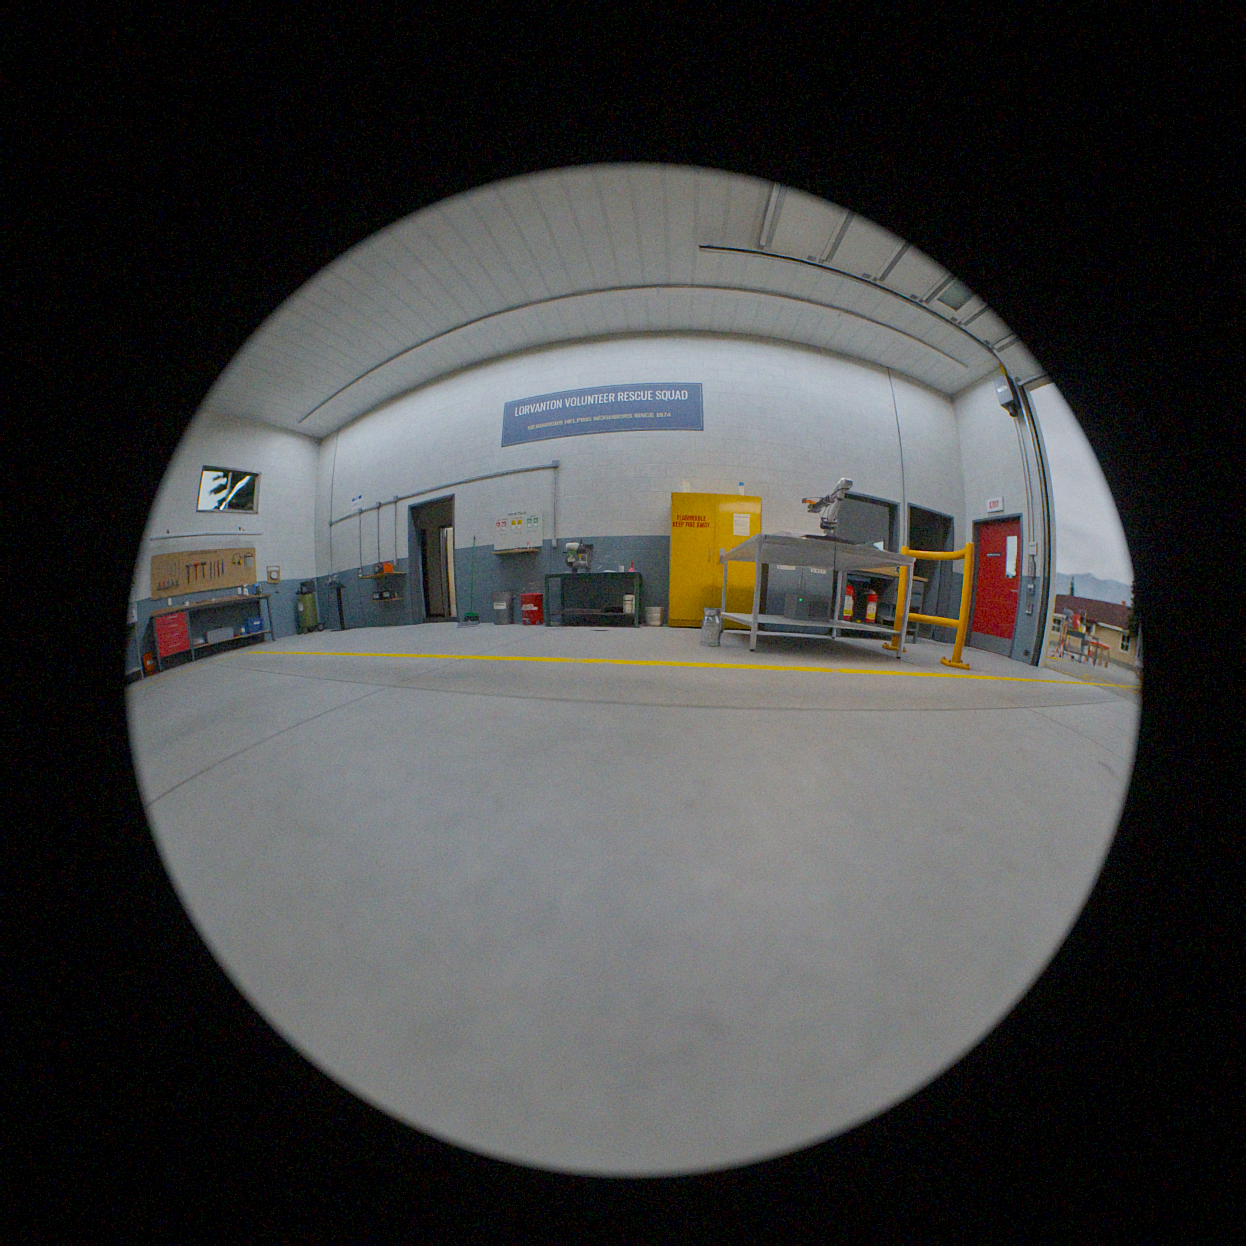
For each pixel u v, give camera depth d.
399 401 3.324
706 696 1.112
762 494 3.353
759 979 0.211
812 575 3.123
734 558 2.872
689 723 0.874
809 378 2.749
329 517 4.036
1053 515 1.323
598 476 3.522
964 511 2.851
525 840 0.420
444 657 1.766
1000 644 2.599
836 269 1.120
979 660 2.070
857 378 2.598
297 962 0.125
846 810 0.461
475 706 0.968
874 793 0.495
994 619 2.692
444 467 3.642
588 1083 0.115
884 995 0.149
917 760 0.585
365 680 1.223
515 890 0.327
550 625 3.666
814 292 1.594
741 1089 0.101
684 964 0.239
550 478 3.584
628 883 0.353
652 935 0.277
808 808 0.482
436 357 2.721
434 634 2.984
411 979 0.178
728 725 0.857
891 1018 0.120
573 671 1.455
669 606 3.399
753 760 0.662
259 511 2.745
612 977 0.225
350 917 0.219
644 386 3.092
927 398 2.414
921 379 2.287
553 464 3.490
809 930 0.257
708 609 2.179
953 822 0.360
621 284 1.946
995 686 1.178
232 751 0.443
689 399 3.089
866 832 0.398
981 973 0.104
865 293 1.290
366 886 0.273
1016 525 2.012
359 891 0.261
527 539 3.828
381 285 1.033
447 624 4.174
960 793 0.428
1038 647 1.866
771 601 3.269
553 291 1.979
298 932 0.161
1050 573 1.553
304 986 0.103
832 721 0.860
